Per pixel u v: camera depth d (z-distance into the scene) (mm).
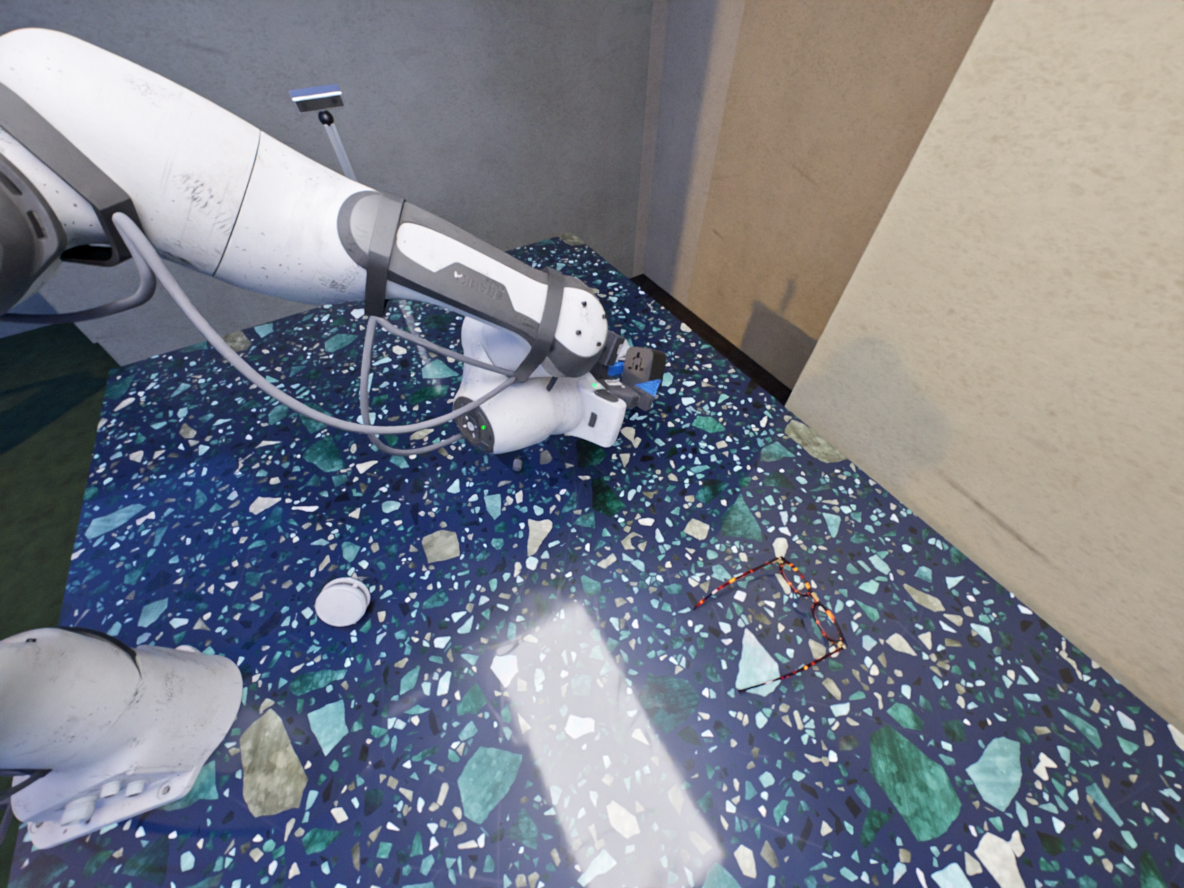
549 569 655
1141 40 365
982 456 611
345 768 506
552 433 528
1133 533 501
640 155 2020
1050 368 507
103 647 427
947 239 543
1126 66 376
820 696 542
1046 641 577
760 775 494
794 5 1276
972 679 551
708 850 455
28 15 984
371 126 1442
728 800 481
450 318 1071
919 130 1140
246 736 527
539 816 475
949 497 678
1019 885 433
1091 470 512
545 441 815
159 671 471
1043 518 576
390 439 825
